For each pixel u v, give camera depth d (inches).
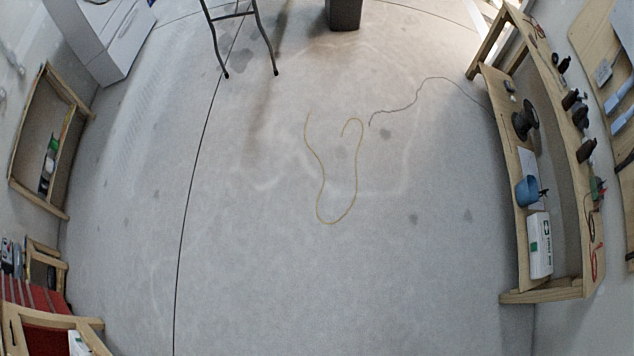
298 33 47.82
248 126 39.54
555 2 16.70
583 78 13.84
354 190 35.40
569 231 19.24
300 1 52.79
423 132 38.84
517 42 34.07
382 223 33.62
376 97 41.31
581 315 11.13
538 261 21.36
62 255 27.38
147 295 28.71
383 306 29.56
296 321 29.08
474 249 31.46
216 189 35.63
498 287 28.70
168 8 60.72
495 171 36.16
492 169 36.31
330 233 33.28
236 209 34.51
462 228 32.81
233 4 54.60
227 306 29.46
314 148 37.84
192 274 30.79
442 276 30.46
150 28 55.61
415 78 43.24
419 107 40.71
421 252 31.92
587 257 9.10
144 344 25.28
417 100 41.27
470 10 56.23
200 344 26.99
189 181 36.15
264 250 32.45
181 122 40.61
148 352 24.88
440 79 43.50
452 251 31.66
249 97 41.77
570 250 18.20
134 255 30.99
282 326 28.80
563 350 13.06
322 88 42.03
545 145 28.01
